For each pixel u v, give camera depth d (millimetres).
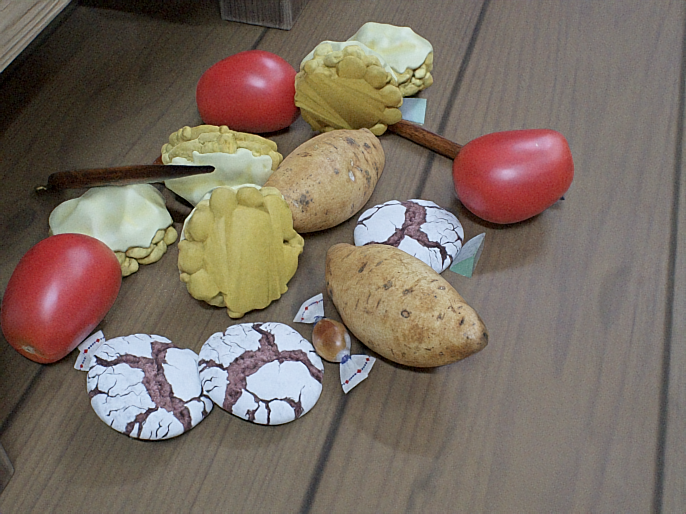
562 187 533
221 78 591
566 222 564
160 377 452
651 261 540
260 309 514
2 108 646
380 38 637
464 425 459
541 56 692
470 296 521
